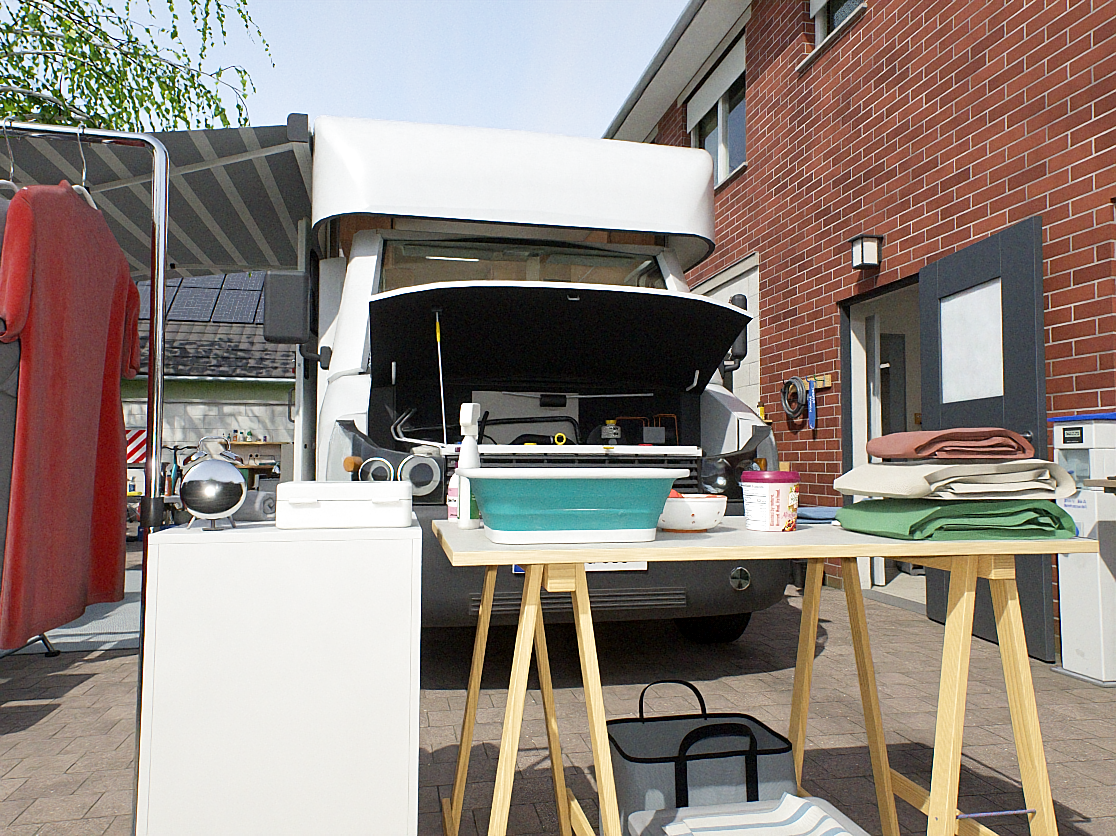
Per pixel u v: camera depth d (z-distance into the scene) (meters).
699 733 1.519
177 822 1.176
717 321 3.333
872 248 5.110
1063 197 3.765
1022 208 4.002
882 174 5.136
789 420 6.271
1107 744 2.570
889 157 5.068
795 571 5.657
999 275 3.913
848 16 5.493
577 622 1.243
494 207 3.953
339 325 3.827
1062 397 3.748
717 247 7.719
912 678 3.308
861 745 2.521
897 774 1.828
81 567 1.313
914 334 6.907
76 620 4.454
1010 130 4.092
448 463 2.910
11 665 3.508
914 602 5.079
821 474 5.797
